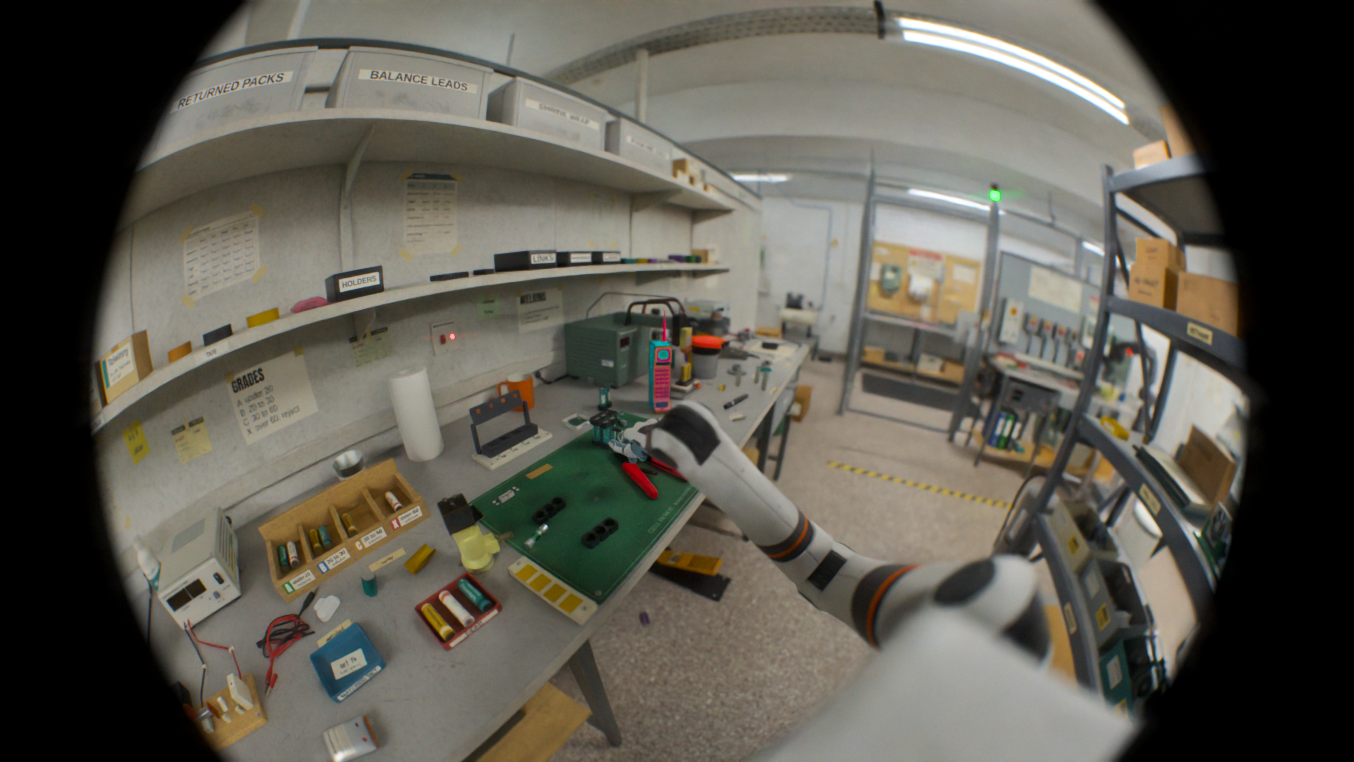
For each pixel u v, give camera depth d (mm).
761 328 3064
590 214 1213
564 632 367
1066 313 1651
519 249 986
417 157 570
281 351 423
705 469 393
